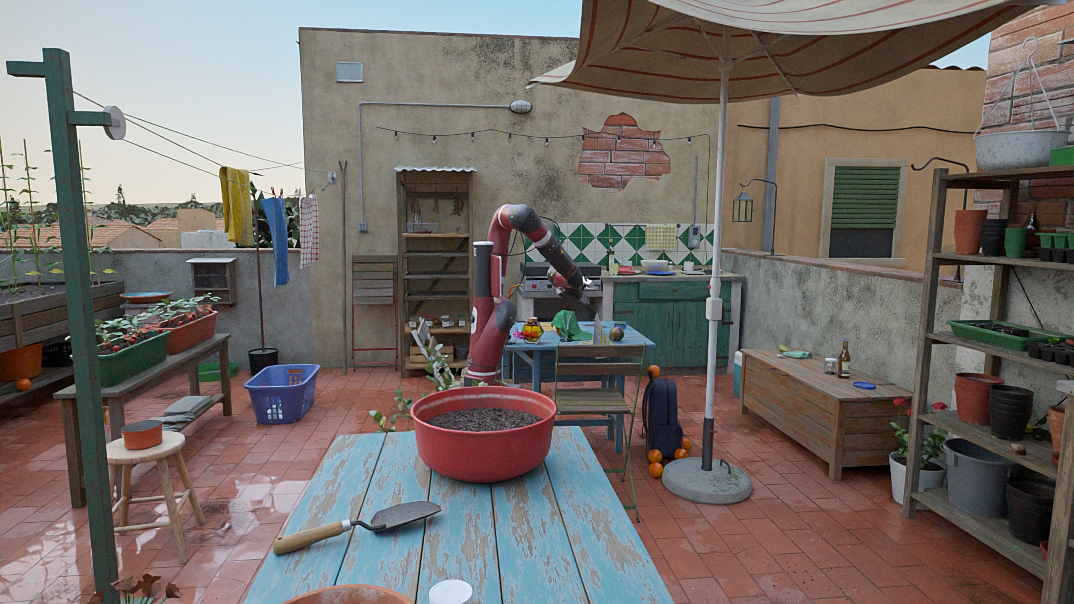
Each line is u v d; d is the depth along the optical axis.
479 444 1.328
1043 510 2.261
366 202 5.256
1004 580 2.306
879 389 3.241
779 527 2.686
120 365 2.886
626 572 1.061
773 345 4.740
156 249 5.180
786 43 2.984
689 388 4.815
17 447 3.542
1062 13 2.434
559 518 1.247
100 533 1.997
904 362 3.328
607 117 5.393
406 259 5.318
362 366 5.437
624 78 3.401
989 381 2.619
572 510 1.281
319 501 1.314
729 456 3.470
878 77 2.838
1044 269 2.514
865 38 2.666
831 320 3.985
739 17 2.250
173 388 4.735
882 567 2.386
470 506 1.296
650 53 3.222
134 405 4.317
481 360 2.398
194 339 3.690
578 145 5.397
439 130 5.243
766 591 2.230
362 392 4.659
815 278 4.158
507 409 1.653
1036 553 2.257
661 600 0.985
